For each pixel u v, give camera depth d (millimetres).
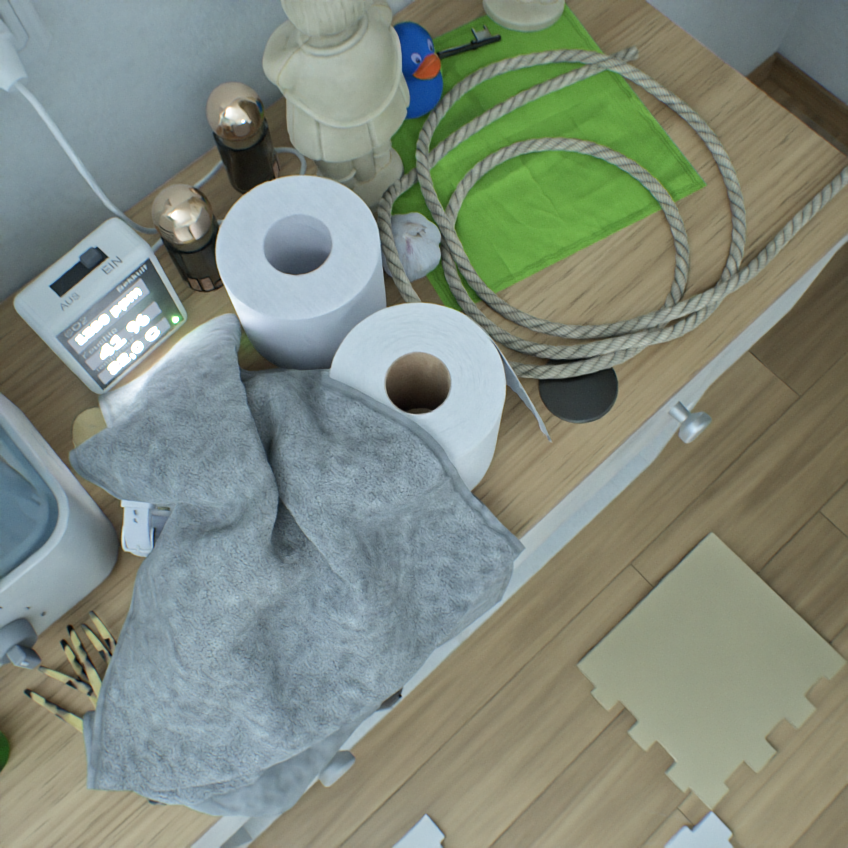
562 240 727
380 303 672
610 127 763
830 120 1699
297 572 531
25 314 595
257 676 548
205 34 675
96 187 593
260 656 548
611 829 1314
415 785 1338
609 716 1366
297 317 608
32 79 597
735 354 843
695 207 737
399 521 585
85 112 648
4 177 639
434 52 722
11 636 570
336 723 583
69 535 557
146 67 658
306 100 605
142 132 702
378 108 625
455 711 1372
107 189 720
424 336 594
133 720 576
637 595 1425
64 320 594
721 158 741
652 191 735
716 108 769
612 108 770
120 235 611
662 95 764
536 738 1357
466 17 806
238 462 527
